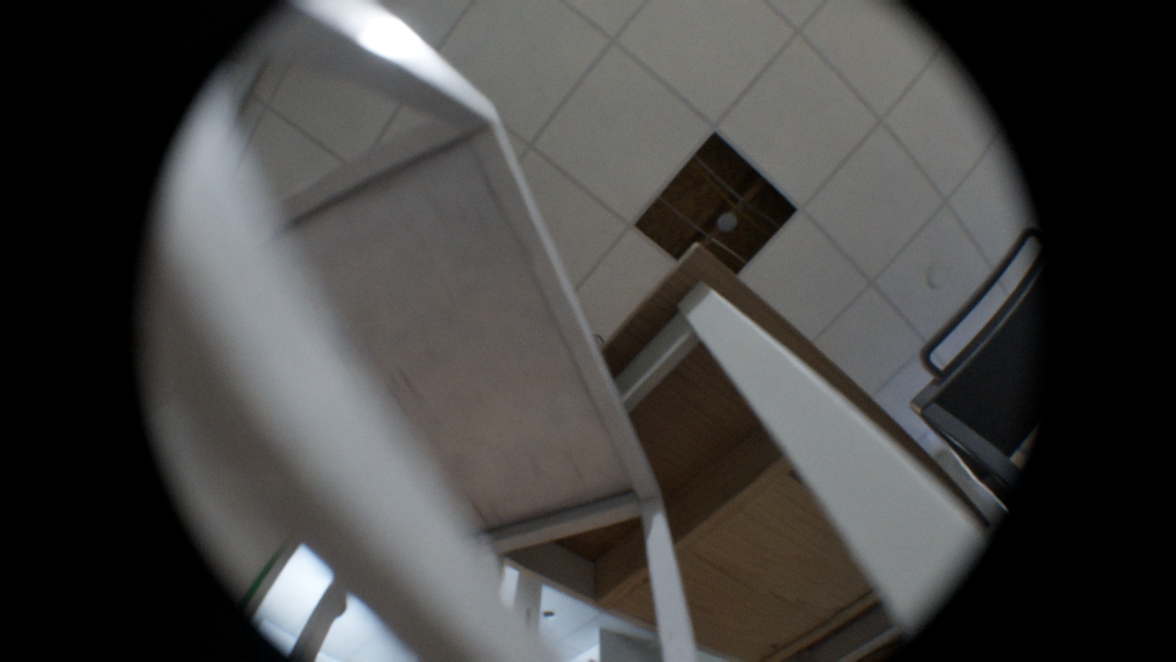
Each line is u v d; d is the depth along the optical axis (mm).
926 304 2103
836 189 1896
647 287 2068
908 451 722
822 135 1809
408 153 363
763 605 745
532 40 1675
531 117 1790
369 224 410
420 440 503
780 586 724
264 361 60
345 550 68
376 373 470
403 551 73
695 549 681
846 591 740
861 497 202
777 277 2051
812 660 926
